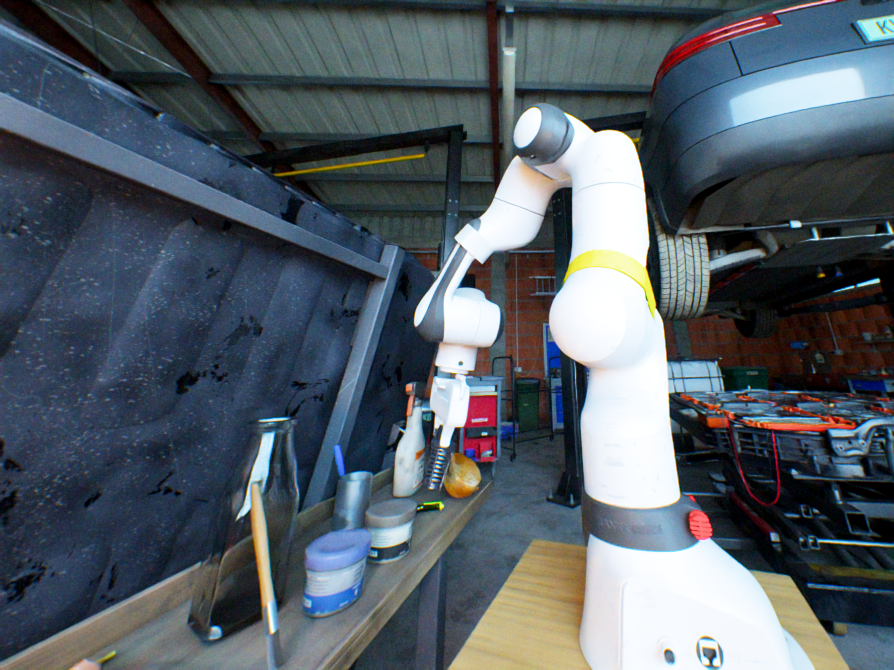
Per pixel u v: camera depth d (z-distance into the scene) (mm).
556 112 545
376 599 468
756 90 1363
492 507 2937
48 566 392
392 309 970
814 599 1503
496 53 4385
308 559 454
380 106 5346
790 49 1365
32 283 357
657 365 453
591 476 397
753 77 1377
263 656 379
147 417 462
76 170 380
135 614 423
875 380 5082
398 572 528
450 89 5138
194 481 530
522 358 7263
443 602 635
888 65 1255
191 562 536
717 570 340
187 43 4384
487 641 374
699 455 4410
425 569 557
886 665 1357
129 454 451
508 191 655
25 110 312
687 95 1514
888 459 1176
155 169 403
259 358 605
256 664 369
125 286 429
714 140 1419
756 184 1473
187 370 501
